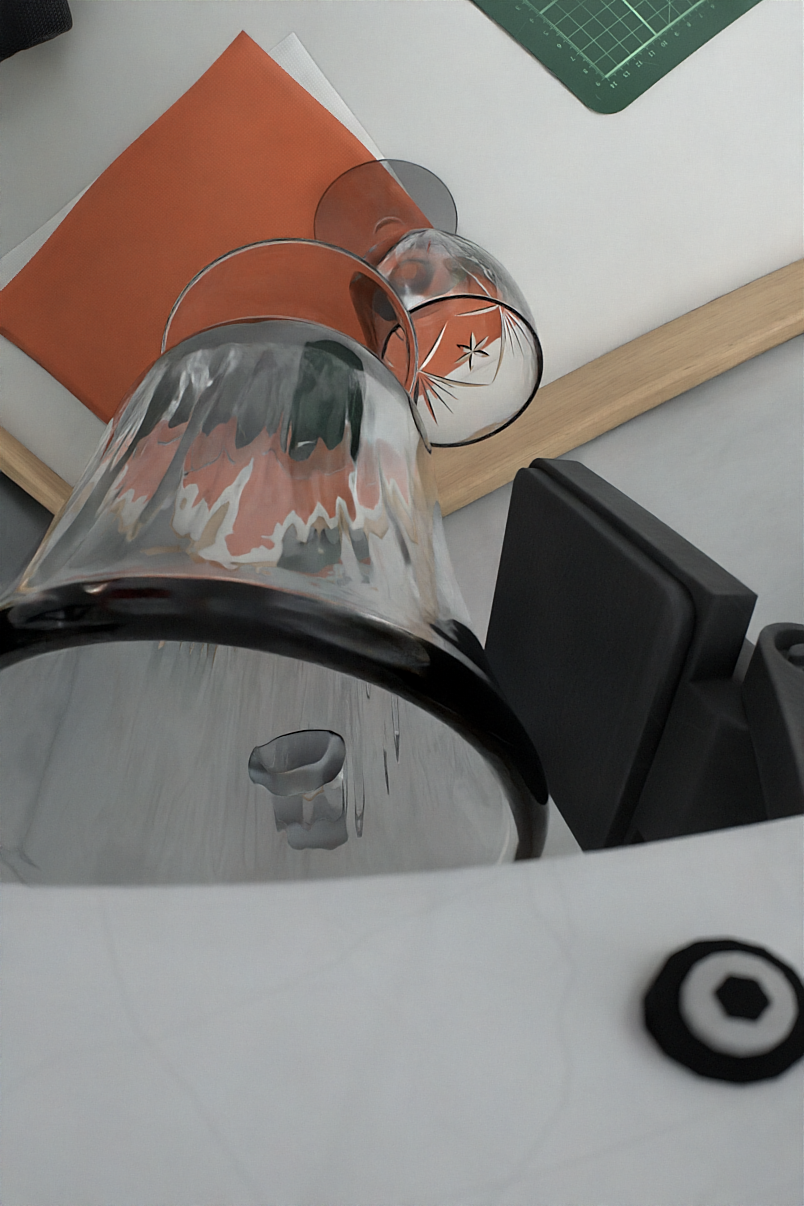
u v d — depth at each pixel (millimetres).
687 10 281
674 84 318
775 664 55
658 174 361
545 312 427
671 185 366
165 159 327
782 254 400
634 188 368
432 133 338
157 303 391
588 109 331
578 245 394
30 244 349
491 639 101
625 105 327
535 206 375
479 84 319
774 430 374
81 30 265
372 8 282
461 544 458
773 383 390
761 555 343
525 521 90
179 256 371
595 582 74
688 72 312
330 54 300
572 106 330
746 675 61
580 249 396
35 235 345
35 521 771
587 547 75
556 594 82
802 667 58
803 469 352
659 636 63
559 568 82
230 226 361
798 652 58
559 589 82
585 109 331
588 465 436
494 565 435
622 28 292
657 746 67
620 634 69
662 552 66
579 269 406
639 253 400
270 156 336
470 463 460
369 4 280
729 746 58
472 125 336
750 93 319
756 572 340
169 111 309
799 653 58
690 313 427
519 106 329
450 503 462
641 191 369
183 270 378
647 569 65
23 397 420
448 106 327
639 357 431
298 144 333
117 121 308
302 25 285
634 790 69
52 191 329
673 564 64
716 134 340
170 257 371
